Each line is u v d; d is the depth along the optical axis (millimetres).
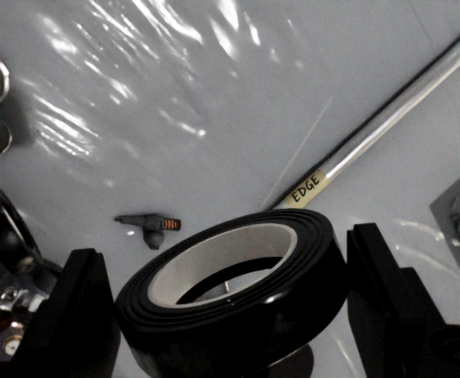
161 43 374
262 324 116
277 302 116
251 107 415
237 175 425
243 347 116
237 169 424
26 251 314
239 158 422
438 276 547
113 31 360
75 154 371
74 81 358
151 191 400
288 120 430
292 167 444
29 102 350
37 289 355
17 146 354
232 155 419
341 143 457
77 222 384
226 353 117
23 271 324
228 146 415
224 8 386
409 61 463
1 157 352
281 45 411
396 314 104
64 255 386
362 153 468
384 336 107
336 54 432
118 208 393
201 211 421
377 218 495
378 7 436
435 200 518
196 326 116
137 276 157
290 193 442
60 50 350
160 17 369
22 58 342
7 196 360
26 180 362
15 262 314
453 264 551
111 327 143
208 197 420
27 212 368
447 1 462
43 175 366
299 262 127
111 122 375
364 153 469
